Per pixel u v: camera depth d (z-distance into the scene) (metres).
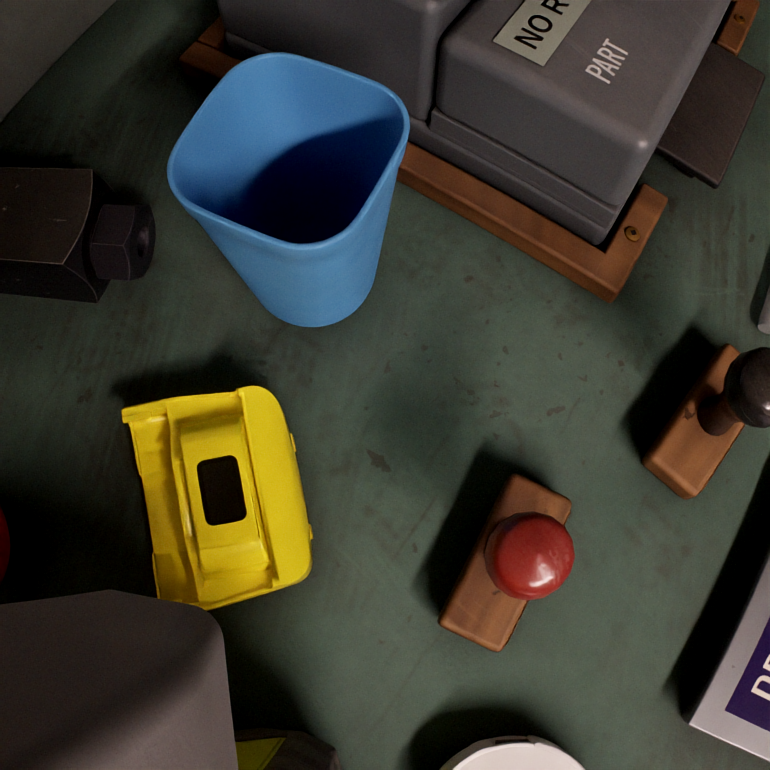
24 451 0.301
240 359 0.309
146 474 0.290
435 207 0.325
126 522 0.293
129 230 0.286
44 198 0.285
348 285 0.266
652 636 0.276
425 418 0.301
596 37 0.249
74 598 0.089
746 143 0.334
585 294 0.313
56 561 0.289
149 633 0.075
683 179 0.328
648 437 0.297
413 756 0.267
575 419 0.300
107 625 0.076
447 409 0.302
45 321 0.316
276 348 0.310
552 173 0.285
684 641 0.275
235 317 0.314
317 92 0.243
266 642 0.280
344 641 0.280
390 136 0.241
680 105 0.312
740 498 0.289
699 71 0.317
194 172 0.237
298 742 0.225
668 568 0.283
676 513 0.289
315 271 0.235
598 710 0.269
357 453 0.298
